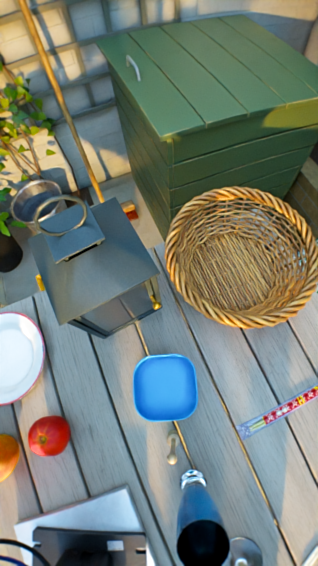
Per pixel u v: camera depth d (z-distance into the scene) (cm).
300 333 42.3
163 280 46.5
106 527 31.9
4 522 33.2
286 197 119.7
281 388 39.3
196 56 70.8
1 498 34.5
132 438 37.6
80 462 36.5
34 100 89.3
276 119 67.3
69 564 26.9
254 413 38.2
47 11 67.0
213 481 35.1
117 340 43.0
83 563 27.3
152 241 133.8
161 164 74.8
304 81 65.4
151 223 137.8
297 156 88.6
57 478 35.7
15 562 18.9
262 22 93.8
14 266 129.0
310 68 68.4
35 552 20.7
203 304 35.1
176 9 79.1
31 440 32.8
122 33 80.5
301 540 31.3
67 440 34.5
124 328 43.7
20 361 41.7
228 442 36.9
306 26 100.2
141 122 77.3
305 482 34.3
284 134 74.6
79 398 39.8
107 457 36.7
